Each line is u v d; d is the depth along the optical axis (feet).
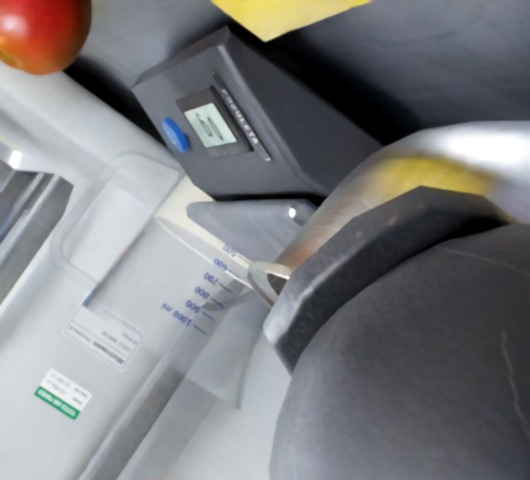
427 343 0.200
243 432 4.401
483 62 1.622
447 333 0.200
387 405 0.198
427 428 0.194
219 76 2.083
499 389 0.193
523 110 1.689
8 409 3.526
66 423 3.576
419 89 1.863
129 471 5.085
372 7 1.681
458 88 1.762
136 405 4.982
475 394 0.193
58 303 3.558
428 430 0.194
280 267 1.454
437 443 0.193
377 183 1.470
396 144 1.541
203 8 2.151
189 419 4.888
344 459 0.201
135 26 2.549
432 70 1.759
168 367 4.967
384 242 0.231
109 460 4.919
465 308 0.202
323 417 0.207
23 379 3.534
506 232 0.228
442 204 0.231
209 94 2.166
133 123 3.579
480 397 0.193
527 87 1.609
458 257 0.216
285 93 2.032
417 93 1.885
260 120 2.036
